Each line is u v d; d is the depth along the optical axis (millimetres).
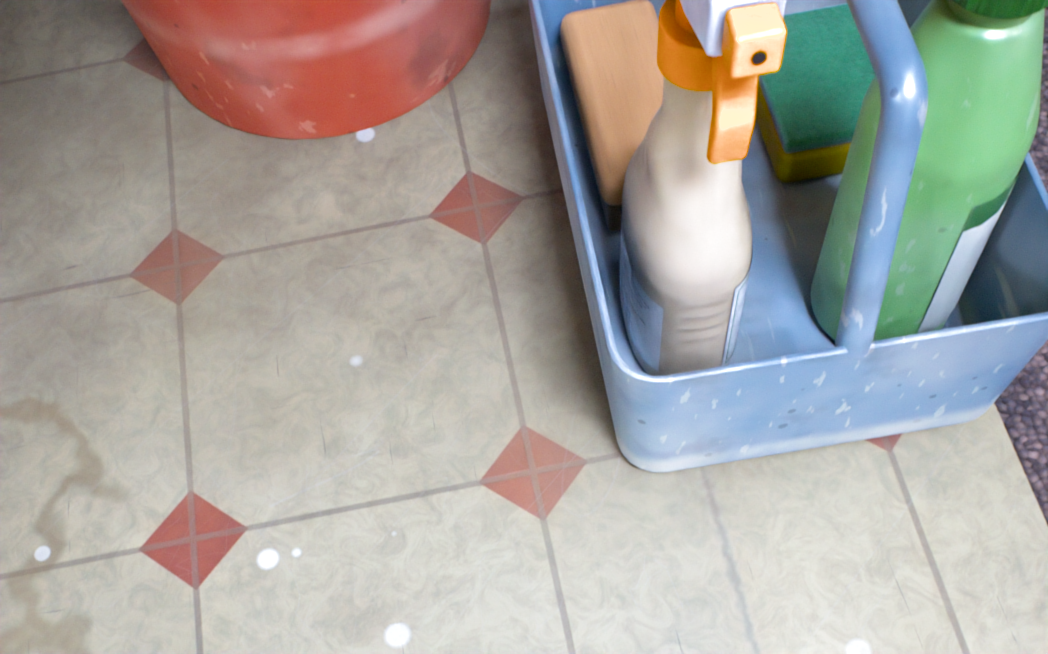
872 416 482
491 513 511
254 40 545
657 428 463
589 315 553
